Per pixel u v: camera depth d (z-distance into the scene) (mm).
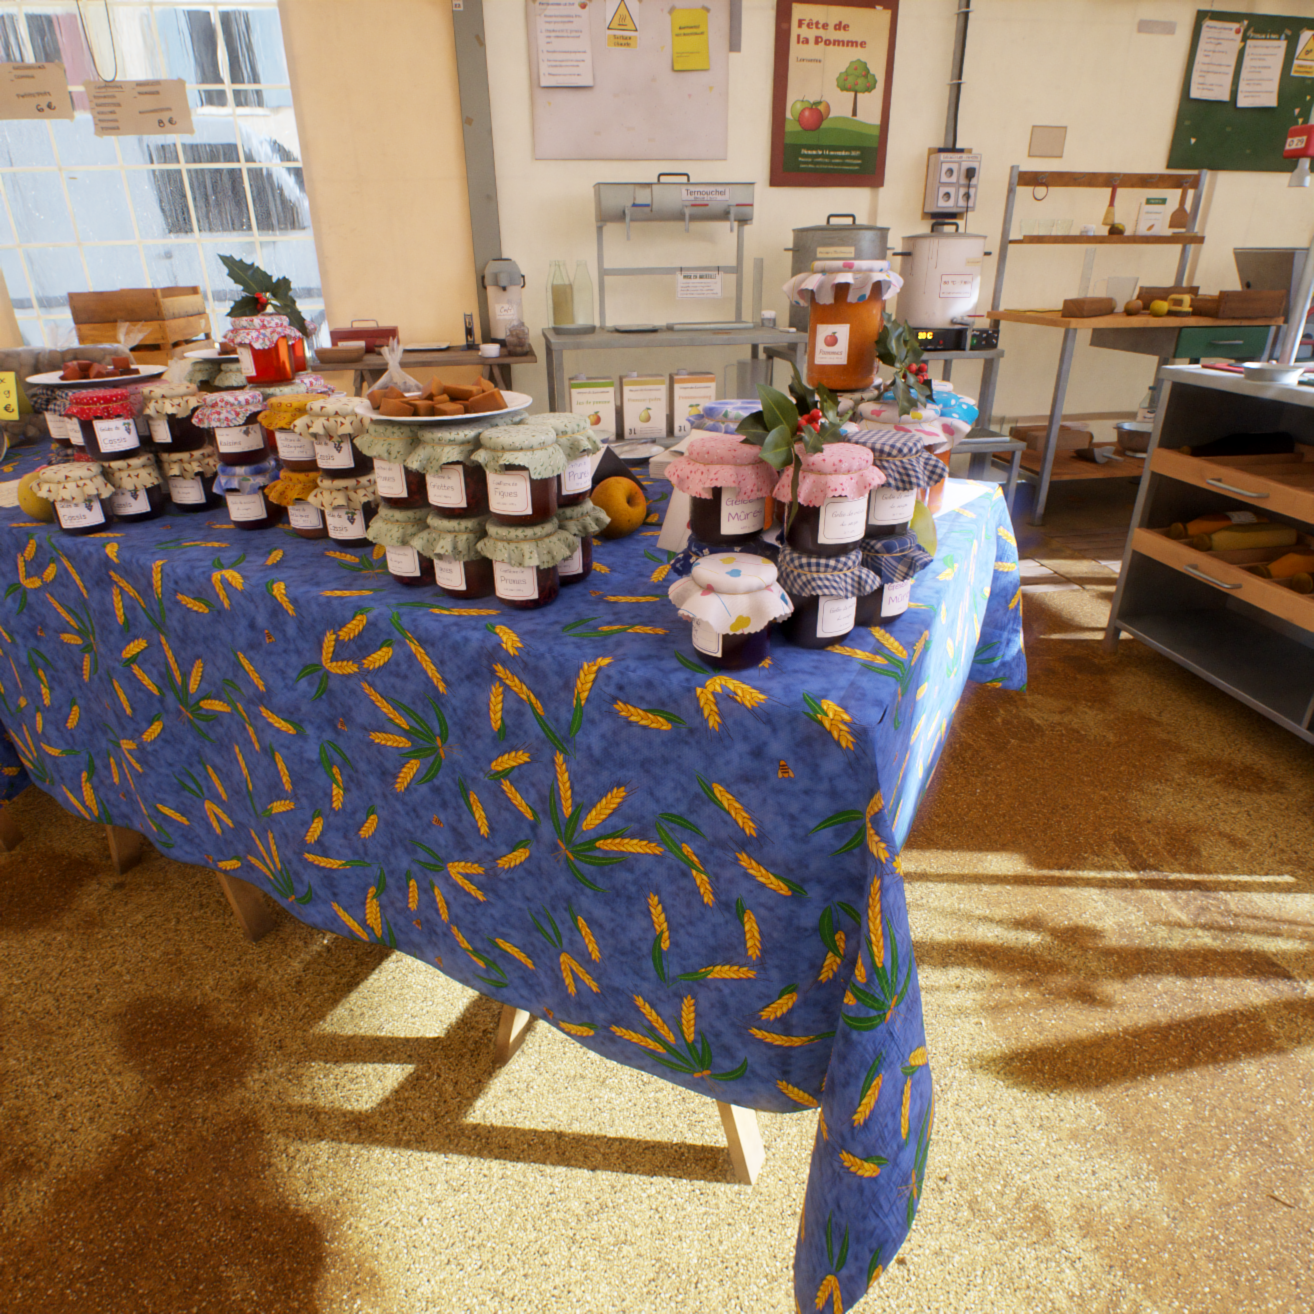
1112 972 1356
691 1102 1160
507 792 851
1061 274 3885
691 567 752
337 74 3093
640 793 763
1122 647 2478
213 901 1540
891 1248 674
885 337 971
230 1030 1277
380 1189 1053
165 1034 1271
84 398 1057
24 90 2935
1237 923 1449
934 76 3444
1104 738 2015
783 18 3245
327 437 945
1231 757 1929
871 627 782
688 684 691
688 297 3475
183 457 1140
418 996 1336
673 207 3203
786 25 3257
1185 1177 1047
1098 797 1797
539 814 843
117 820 1329
